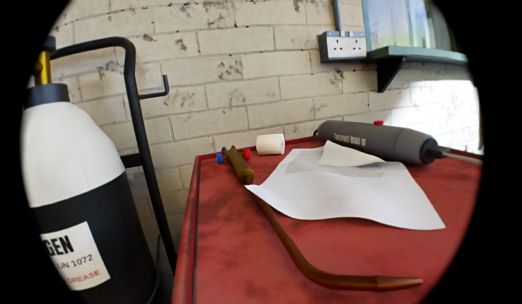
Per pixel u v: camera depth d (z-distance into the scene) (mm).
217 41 553
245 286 136
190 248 170
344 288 111
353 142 394
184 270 141
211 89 573
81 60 479
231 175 369
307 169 328
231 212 241
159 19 509
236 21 555
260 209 239
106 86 507
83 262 242
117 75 509
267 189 283
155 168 575
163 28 515
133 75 407
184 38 532
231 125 604
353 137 392
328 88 655
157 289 364
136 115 417
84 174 253
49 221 217
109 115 522
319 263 148
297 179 308
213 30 546
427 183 237
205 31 541
